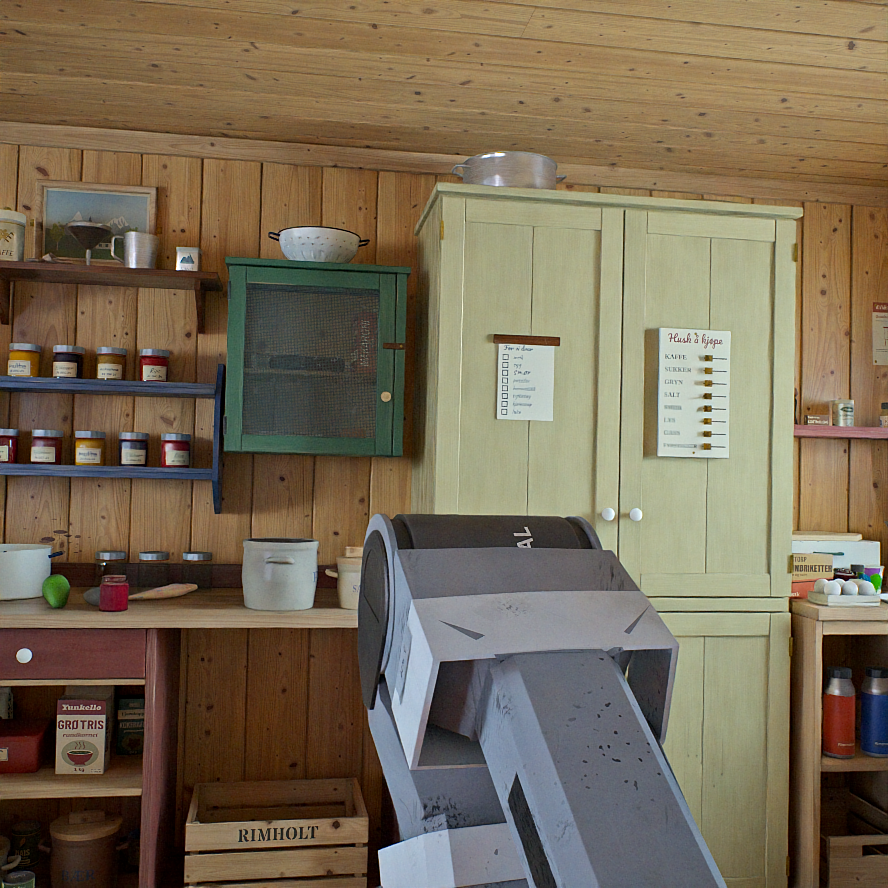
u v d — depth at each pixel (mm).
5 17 2101
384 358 2571
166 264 2812
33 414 2744
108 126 2765
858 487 3130
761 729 2554
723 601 2540
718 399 2535
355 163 2884
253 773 2813
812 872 2510
